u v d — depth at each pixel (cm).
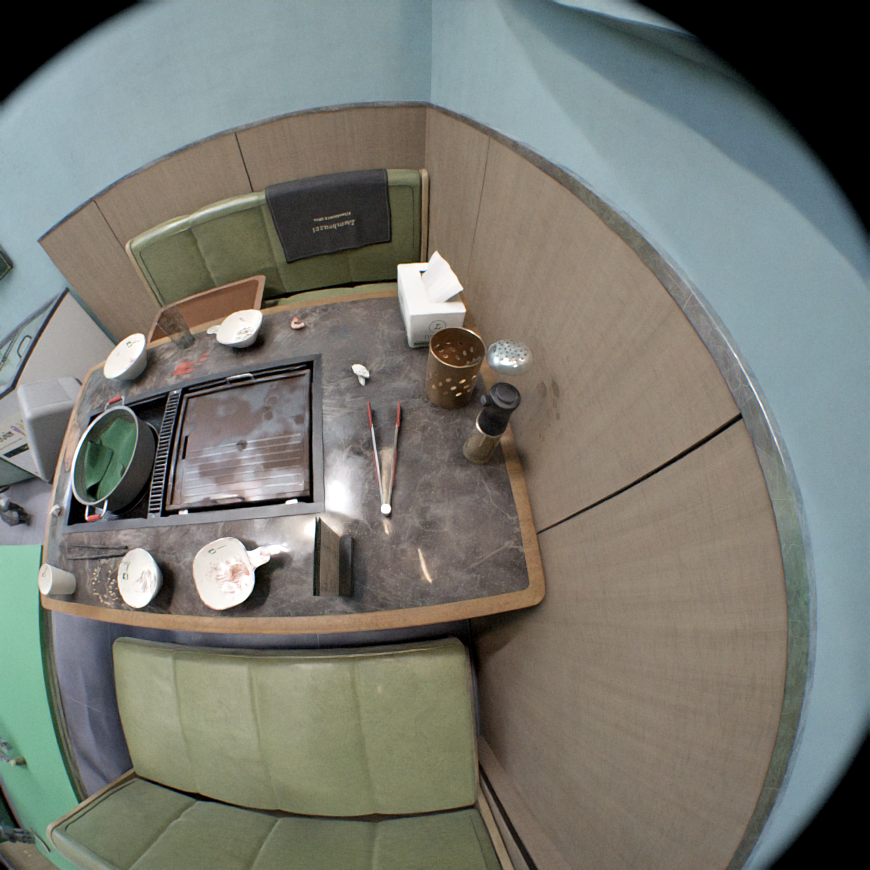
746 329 12.4
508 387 42.4
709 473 18.3
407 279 63.1
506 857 35.8
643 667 25.6
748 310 11.5
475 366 51.1
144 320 128.4
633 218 19.7
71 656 108.3
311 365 69.9
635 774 20.9
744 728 9.3
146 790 52.5
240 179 77.1
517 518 55.4
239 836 44.6
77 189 48.1
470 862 36.7
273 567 53.8
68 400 75.2
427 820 56.2
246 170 74.5
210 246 92.2
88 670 106.7
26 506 140.2
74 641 111.6
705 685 15.8
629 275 22.6
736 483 15.3
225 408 67.1
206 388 70.7
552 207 30.3
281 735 68.2
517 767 60.9
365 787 63.4
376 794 62.9
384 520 56.1
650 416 25.2
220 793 60.3
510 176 36.6
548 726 47.8
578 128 18.6
